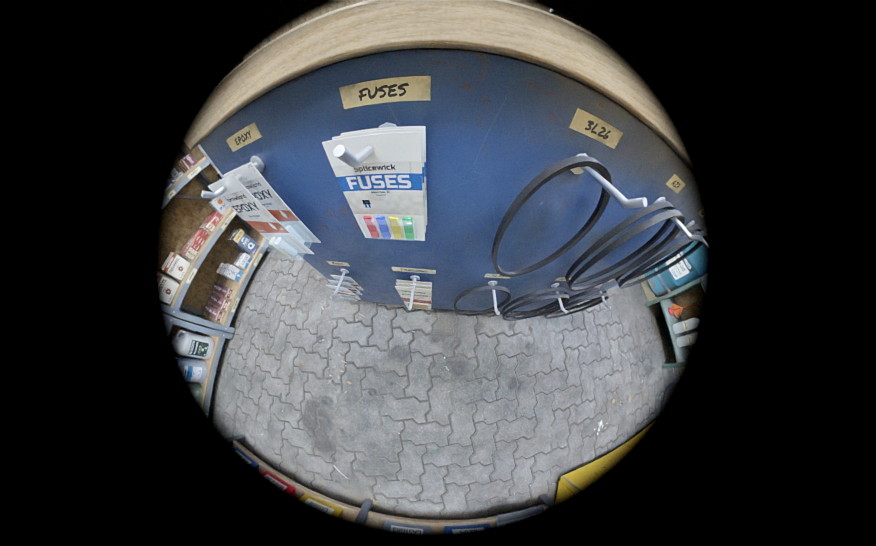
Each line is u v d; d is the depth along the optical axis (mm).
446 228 262
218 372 455
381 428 496
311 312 782
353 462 383
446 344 727
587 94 71
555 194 176
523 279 409
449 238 284
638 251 206
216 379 422
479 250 308
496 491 301
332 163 114
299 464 315
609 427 366
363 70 83
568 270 315
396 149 106
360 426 492
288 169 164
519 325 769
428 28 51
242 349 588
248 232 1005
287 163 156
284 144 132
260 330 679
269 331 686
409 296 482
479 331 760
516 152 142
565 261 313
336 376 613
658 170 90
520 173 162
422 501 288
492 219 234
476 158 156
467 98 104
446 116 121
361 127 130
